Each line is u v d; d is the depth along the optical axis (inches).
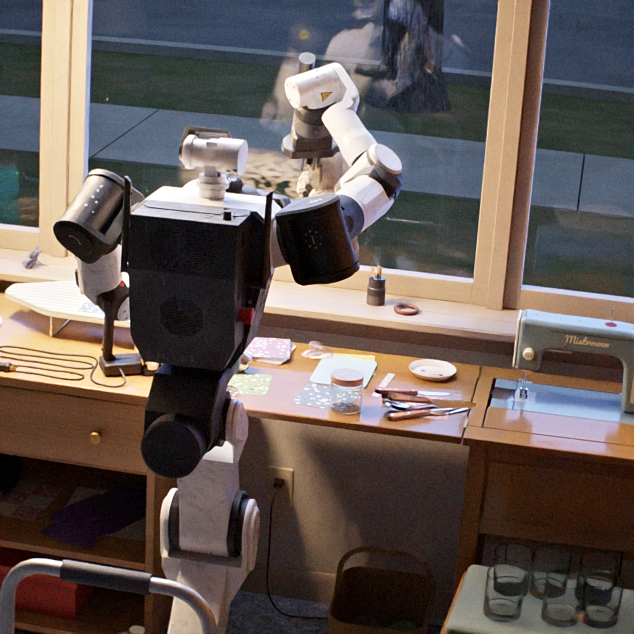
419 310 152.86
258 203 115.75
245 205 114.74
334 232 113.83
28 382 137.30
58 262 160.00
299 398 138.99
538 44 145.84
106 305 123.99
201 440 113.49
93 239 115.18
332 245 113.92
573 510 134.01
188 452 112.87
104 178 117.37
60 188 159.04
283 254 114.67
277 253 114.65
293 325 155.26
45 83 156.54
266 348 148.59
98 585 99.16
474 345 152.29
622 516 133.32
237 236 108.92
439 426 135.01
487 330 148.58
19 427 139.49
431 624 161.44
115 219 116.19
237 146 114.68
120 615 150.07
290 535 163.51
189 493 126.36
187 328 112.47
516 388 144.44
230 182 128.63
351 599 157.90
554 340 138.84
